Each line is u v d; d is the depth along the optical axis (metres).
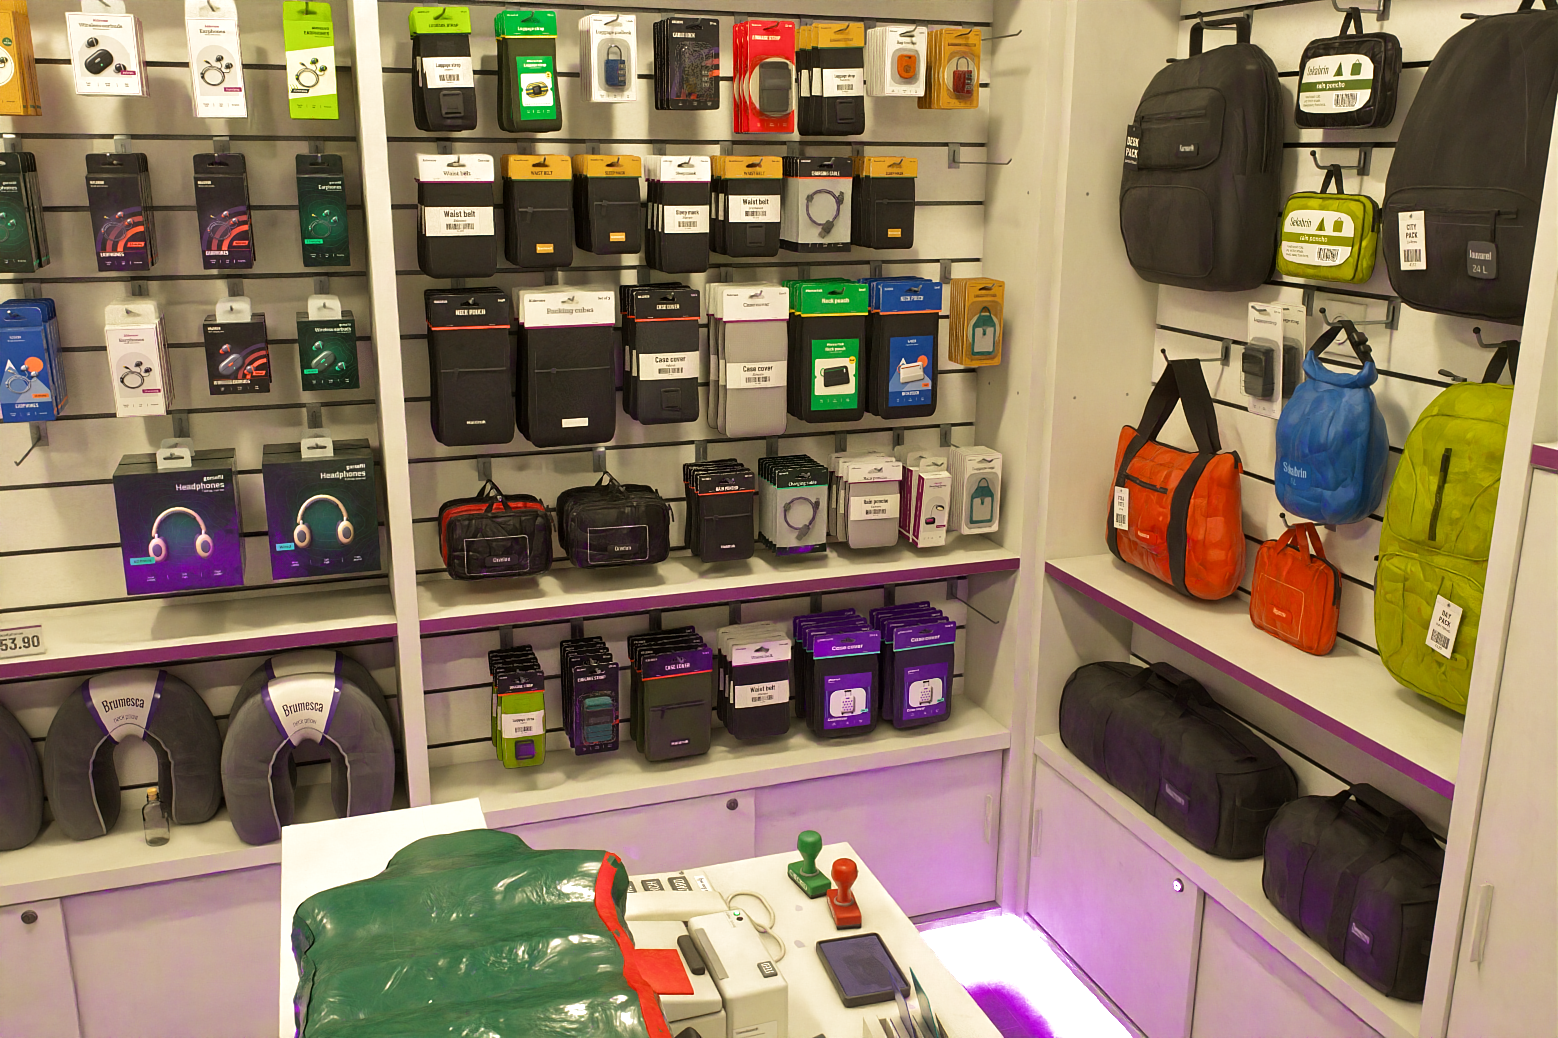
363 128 2.102
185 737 2.348
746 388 2.458
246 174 2.201
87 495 2.301
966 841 2.874
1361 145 2.100
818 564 2.655
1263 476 2.379
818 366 2.512
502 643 2.615
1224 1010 2.292
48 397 2.083
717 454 2.672
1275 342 2.203
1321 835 2.046
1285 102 2.251
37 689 2.350
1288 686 2.060
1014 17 2.565
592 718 2.504
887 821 2.792
